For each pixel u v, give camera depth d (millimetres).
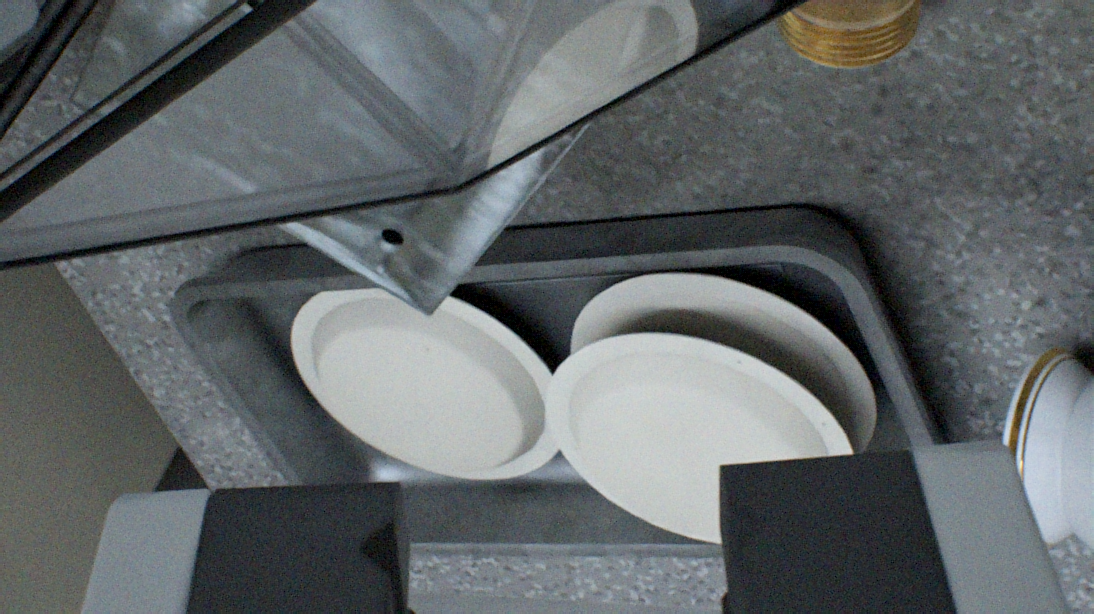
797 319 617
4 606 764
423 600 858
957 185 582
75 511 798
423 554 742
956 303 614
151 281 732
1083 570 683
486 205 532
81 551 800
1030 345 617
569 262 608
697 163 607
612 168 620
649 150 610
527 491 730
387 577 105
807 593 102
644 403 614
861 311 584
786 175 600
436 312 666
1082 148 558
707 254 587
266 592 104
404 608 112
